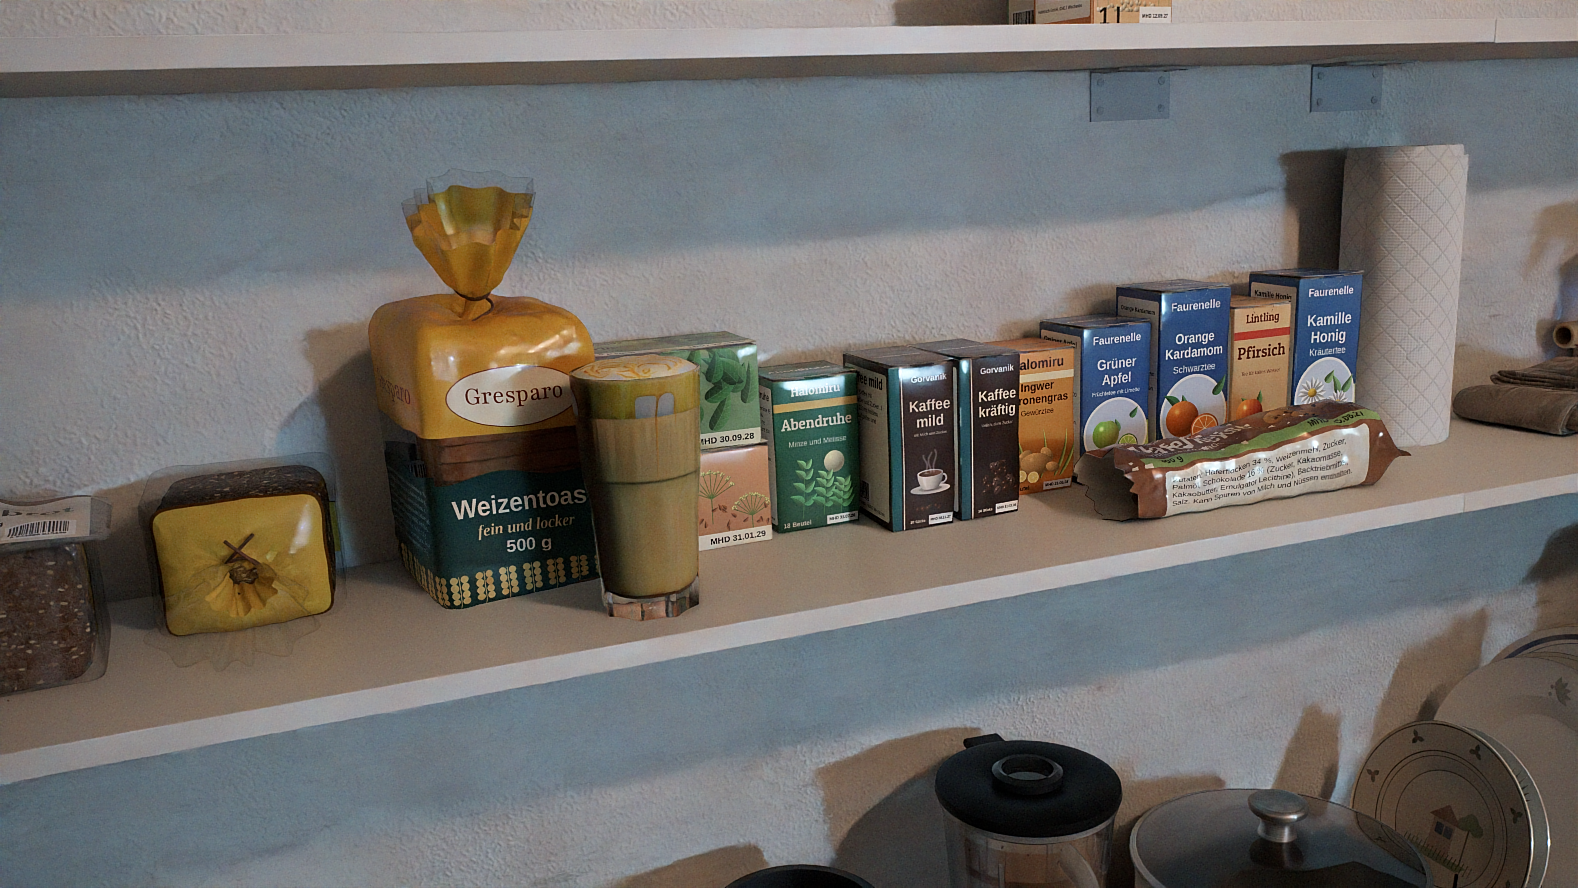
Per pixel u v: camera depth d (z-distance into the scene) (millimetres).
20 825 923
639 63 765
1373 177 1151
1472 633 1422
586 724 1064
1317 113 1213
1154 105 1144
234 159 891
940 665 1179
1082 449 1089
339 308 934
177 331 898
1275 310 1130
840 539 981
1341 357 1164
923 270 1096
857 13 1032
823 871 1074
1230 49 898
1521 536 1421
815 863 1171
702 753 1108
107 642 835
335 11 896
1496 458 1129
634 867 1105
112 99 857
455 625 838
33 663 761
